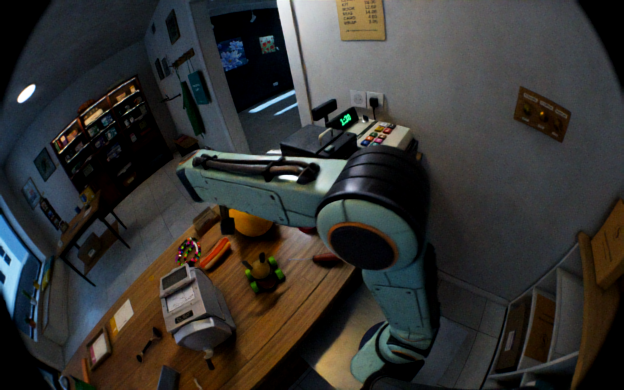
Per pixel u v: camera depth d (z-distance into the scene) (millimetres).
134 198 2797
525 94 361
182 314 321
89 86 1695
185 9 1100
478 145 626
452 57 498
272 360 357
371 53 694
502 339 666
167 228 2074
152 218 2269
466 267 1013
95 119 1930
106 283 1476
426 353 214
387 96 785
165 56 1895
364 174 104
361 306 574
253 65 4593
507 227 685
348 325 535
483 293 988
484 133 580
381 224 92
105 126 2218
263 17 4056
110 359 273
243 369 339
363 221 96
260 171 140
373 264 108
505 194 629
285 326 419
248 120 4215
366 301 583
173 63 1740
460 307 1029
